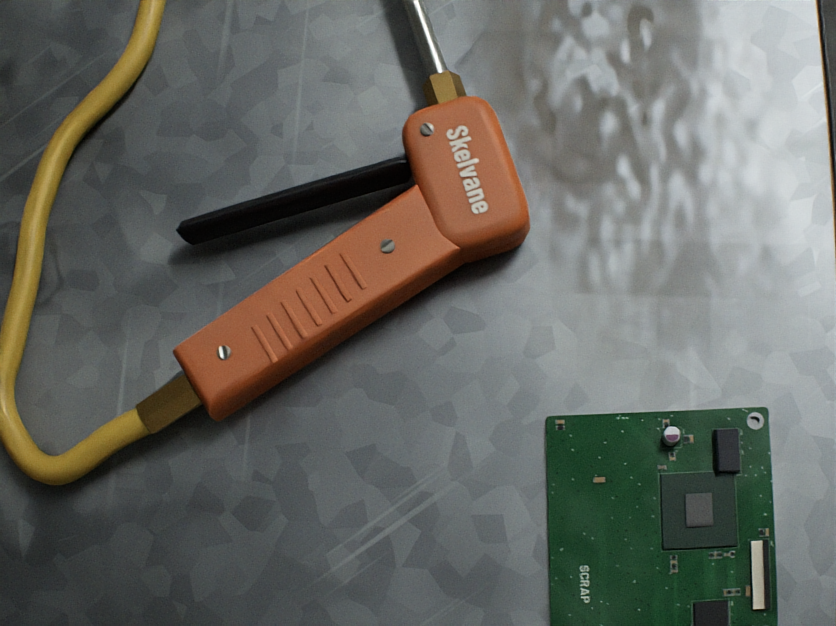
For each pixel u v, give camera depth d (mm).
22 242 470
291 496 441
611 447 431
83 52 502
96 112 484
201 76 492
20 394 464
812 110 458
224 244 470
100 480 451
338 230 466
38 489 453
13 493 453
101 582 440
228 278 466
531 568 425
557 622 417
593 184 459
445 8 487
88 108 482
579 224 456
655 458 428
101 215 480
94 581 441
